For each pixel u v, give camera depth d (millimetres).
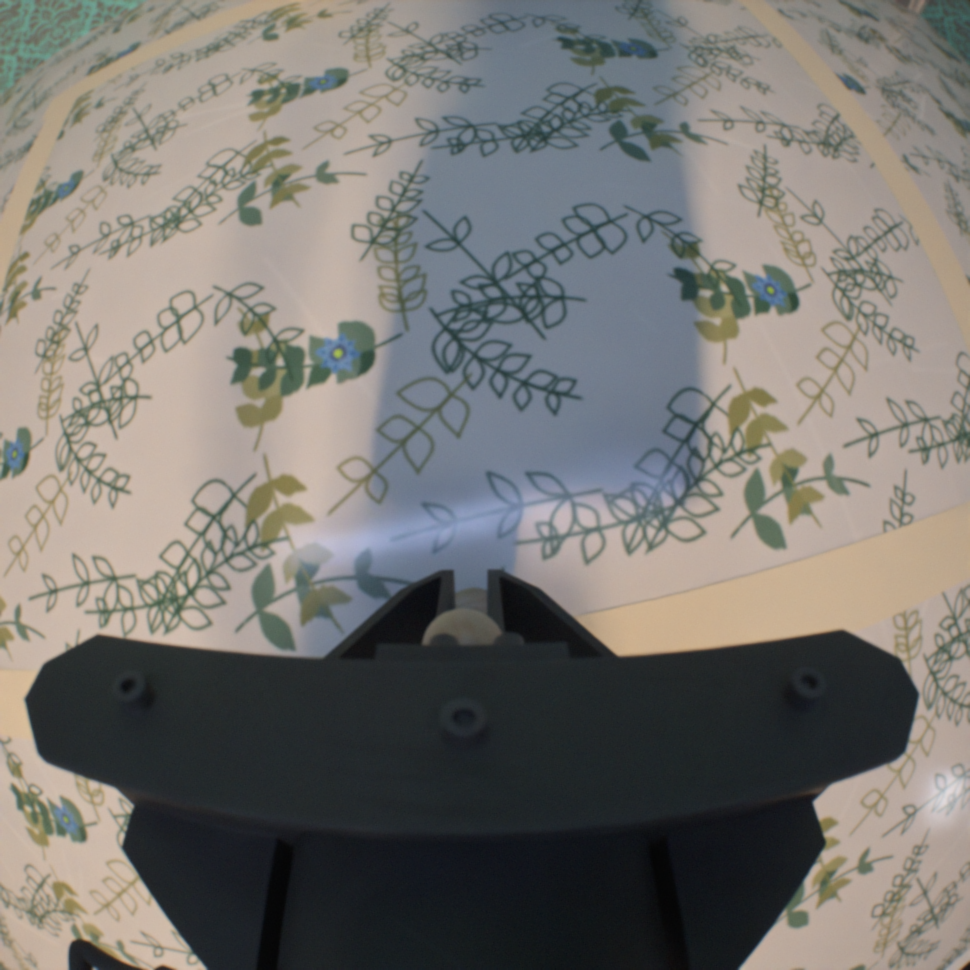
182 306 209
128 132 240
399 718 51
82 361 207
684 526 186
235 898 55
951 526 182
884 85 246
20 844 159
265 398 199
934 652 172
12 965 130
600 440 193
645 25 246
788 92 235
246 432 197
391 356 201
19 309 217
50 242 225
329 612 184
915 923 138
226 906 53
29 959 136
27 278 221
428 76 234
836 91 238
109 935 150
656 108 227
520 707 52
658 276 206
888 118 235
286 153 225
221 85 243
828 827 160
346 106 231
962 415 192
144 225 221
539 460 192
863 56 254
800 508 186
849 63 249
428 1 254
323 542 188
